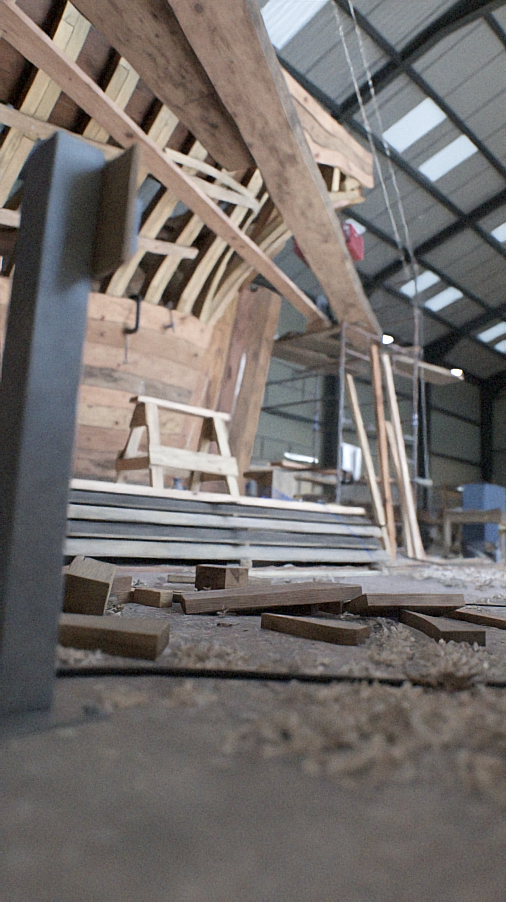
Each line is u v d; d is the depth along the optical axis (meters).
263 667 1.087
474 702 0.896
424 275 20.266
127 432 6.371
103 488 3.926
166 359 6.663
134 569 3.359
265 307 8.215
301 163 4.363
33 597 0.771
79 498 3.721
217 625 1.581
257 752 0.673
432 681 0.983
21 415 0.781
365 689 0.932
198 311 7.122
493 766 0.617
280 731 0.713
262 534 4.447
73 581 1.522
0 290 4.851
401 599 1.833
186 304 6.678
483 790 0.573
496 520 10.651
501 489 12.208
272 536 4.499
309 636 1.473
